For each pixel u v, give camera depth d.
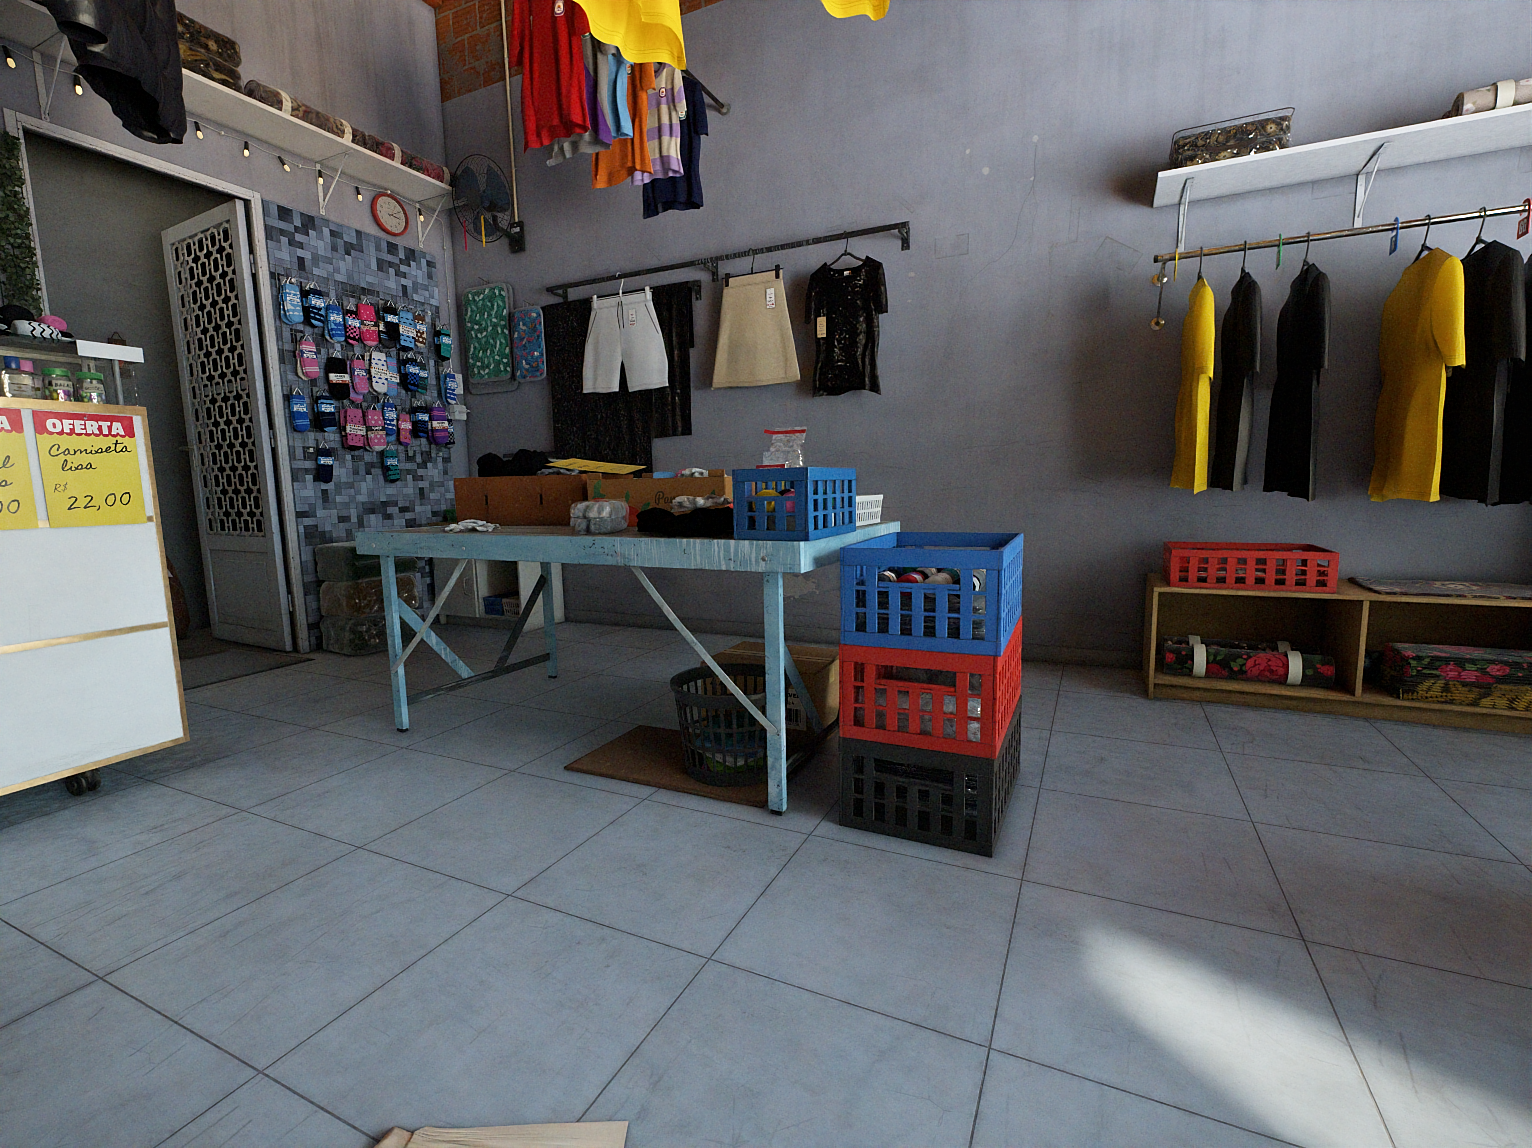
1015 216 2.821
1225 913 1.253
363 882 1.413
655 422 3.622
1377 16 2.285
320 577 3.409
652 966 1.148
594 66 2.340
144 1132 0.868
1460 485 2.038
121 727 1.861
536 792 1.812
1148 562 2.770
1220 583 2.342
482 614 3.972
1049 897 1.312
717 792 1.754
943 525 3.100
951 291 2.963
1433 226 2.290
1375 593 2.191
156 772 1.998
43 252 3.463
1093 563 2.856
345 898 1.359
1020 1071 0.929
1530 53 2.146
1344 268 2.400
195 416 3.641
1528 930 1.189
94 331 3.648
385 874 1.441
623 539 1.728
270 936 1.247
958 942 1.190
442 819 1.675
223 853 1.539
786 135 3.187
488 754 2.079
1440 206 2.276
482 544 1.958
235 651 3.485
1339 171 2.332
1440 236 2.285
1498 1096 0.877
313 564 3.476
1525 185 2.187
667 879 1.400
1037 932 1.212
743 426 3.465
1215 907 1.271
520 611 3.818
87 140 2.652
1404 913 1.242
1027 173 2.783
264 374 3.352
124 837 1.621
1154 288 2.646
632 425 3.694
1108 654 2.868
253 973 1.152
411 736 2.245
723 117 3.308
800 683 1.766
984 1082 0.914
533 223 3.867
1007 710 1.602
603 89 2.325
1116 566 2.821
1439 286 1.927
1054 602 2.940
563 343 3.806
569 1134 0.845
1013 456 2.938
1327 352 2.024
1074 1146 0.824
